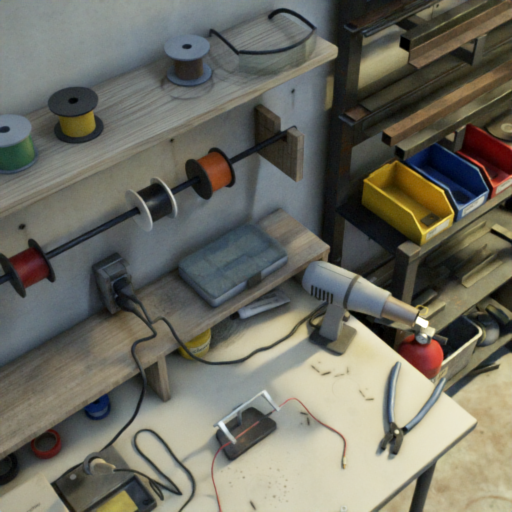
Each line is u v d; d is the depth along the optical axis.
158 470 1.520
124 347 1.520
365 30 1.481
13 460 1.521
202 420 1.601
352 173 1.924
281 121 1.633
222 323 1.776
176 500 1.481
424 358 1.852
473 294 2.177
